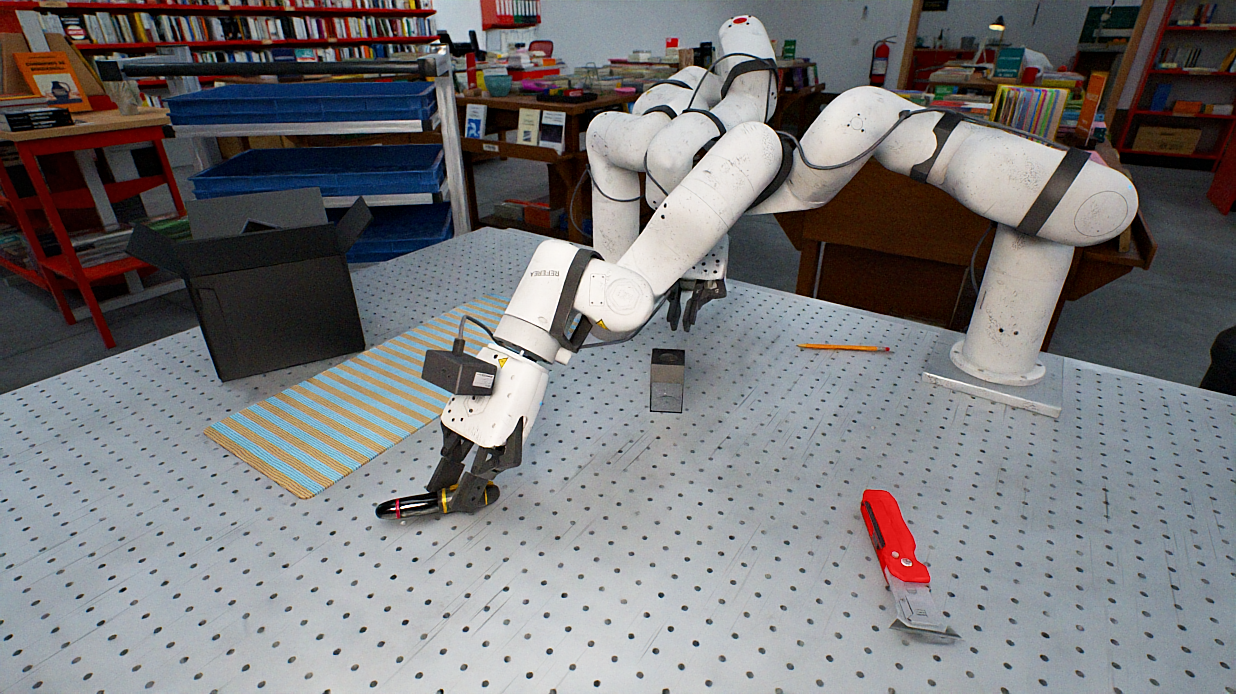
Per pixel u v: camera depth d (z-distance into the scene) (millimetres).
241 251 818
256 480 709
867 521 639
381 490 690
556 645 518
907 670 498
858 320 1083
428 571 588
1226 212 4365
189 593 566
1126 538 625
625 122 1058
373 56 7110
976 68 5157
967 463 732
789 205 845
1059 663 504
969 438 776
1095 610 549
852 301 2570
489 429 625
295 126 1462
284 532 633
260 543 623
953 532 633
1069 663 504
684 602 557
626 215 1166
